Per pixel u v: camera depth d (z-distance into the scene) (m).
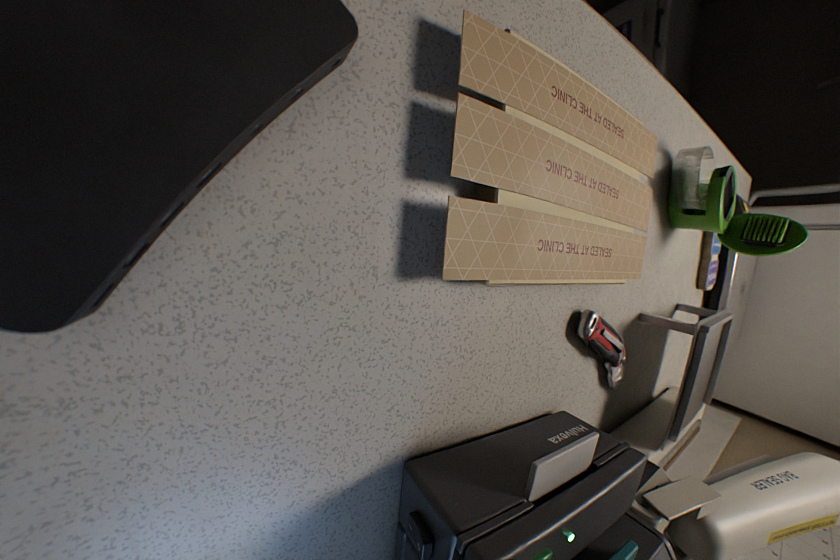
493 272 0.190
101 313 0.108
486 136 0.168
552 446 0.229
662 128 0.328
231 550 0.154
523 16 0.190
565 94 0.196
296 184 0.142
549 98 0.188
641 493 0.272
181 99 0.094
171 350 0.125
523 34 0.193
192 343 0.130
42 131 0.078
